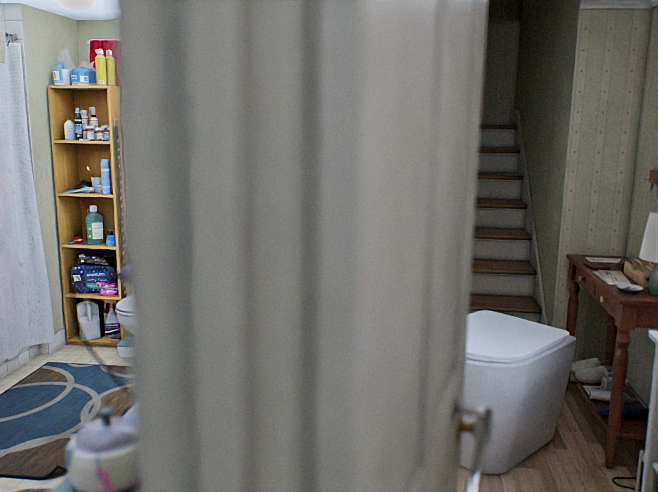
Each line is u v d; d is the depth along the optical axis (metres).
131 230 0.450
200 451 0.459
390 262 0.510
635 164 3.397
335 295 0.431
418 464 0.808
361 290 0.429
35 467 2.686
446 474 1.050
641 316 2.613
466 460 2.728
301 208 0.429
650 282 2.636
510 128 5.101
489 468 2.689
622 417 2.862
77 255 4.250
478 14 1.011
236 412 0.448
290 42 0.403
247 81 0.412
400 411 0.633
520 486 2.610
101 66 3.818
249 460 0.467
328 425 0.451
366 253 0.434
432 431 0.840
